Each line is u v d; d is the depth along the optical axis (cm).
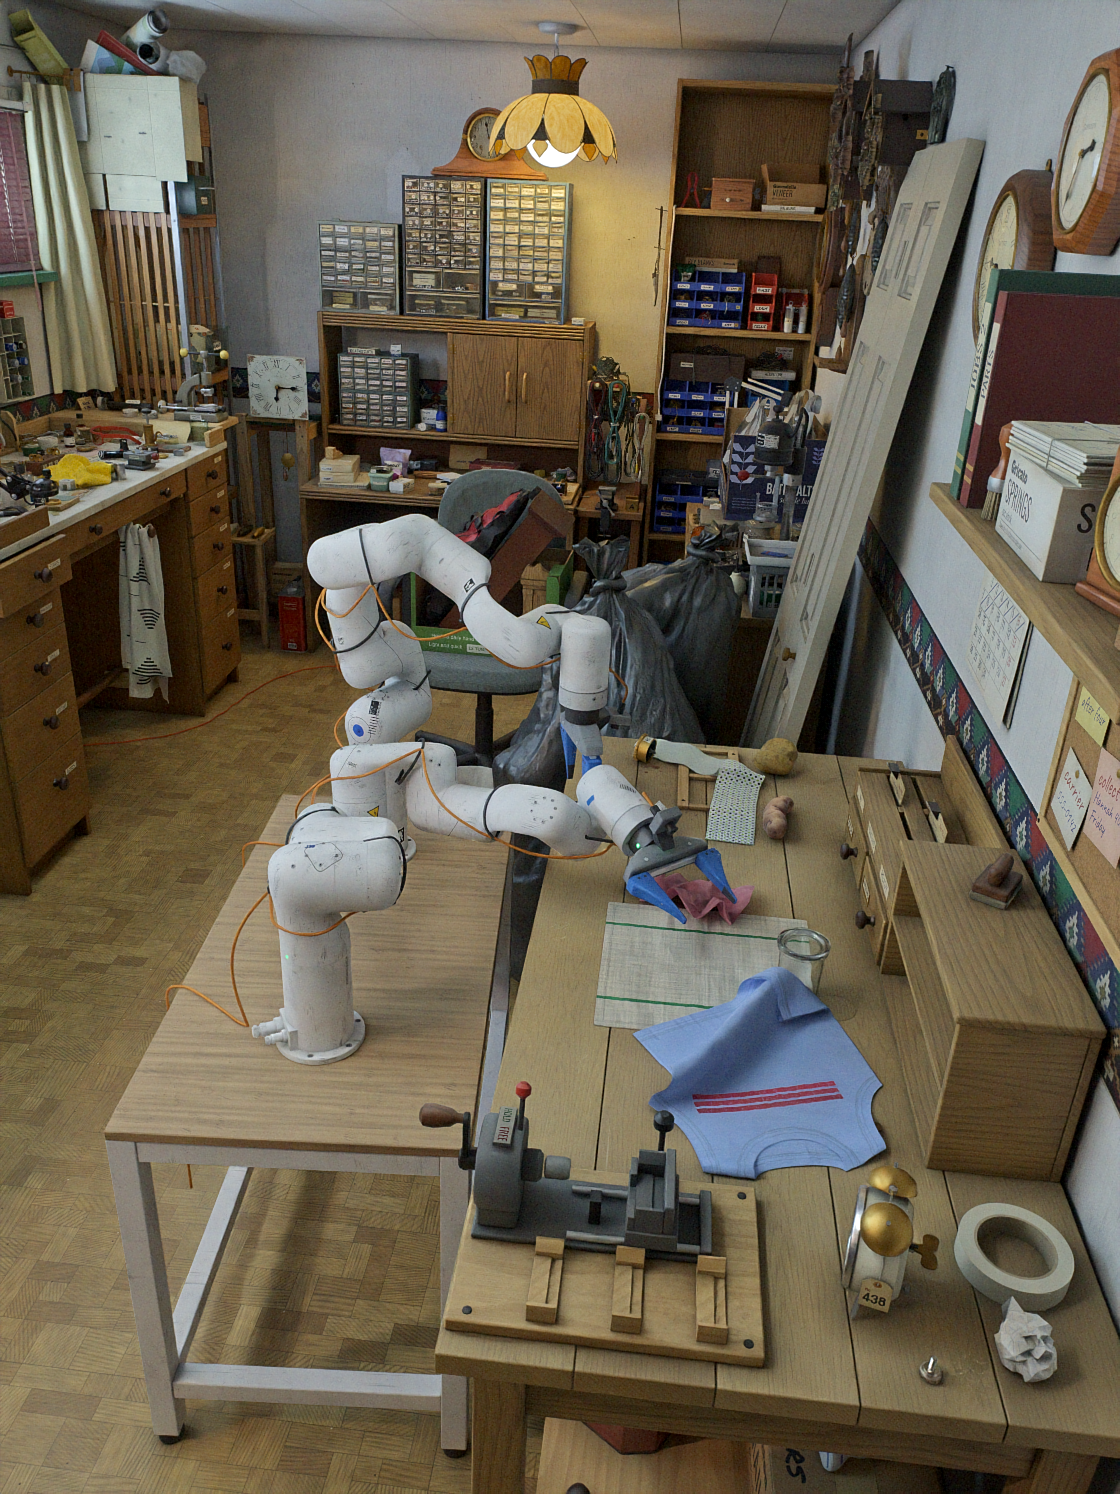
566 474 475.1
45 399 406.1
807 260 447.1
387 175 453.2
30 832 298.3
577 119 378.2
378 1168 148.7
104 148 393.9
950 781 185.0
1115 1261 115.0
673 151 409.9
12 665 283.5
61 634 305.5
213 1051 161.2
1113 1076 119.1
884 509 274.3
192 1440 173.7
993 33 207.0
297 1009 157.9
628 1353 107.0
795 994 150.9
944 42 249.8
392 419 466.0
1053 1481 110.1
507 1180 111.4
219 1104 151.9
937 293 217.0
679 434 452.0
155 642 358.1
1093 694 82.6
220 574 410.8
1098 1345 110.0
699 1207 118.8
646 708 245.3
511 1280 111.8
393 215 459.1
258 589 465.1
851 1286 109.2
